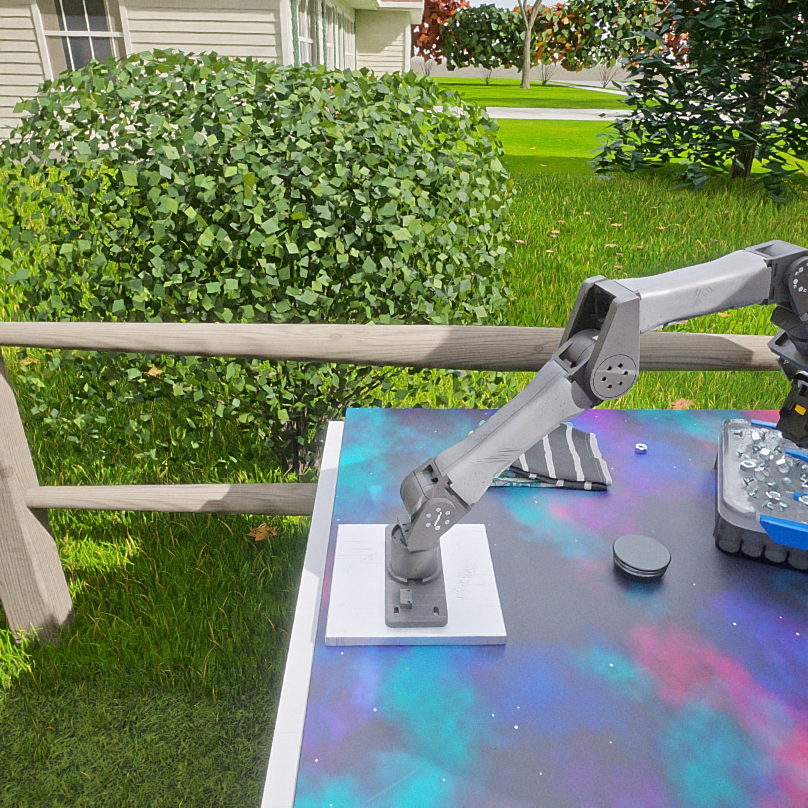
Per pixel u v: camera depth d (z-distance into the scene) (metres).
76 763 1.424
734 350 1.369
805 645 0.804
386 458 1.165
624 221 6.501
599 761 0.664
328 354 1.371
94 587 1.866
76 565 1.975
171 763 1.436
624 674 0.760
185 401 2.861
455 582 0.865
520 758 0.666
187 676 1.614
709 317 3.913
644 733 0.693
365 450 1.188
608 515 1.029
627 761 0.665
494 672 0.759
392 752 0.669
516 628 0.819
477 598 0.840
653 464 1.164
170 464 2.467
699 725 0.703
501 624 0.802
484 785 0.640
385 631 0.789
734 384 3.203
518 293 4.370
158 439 2.588
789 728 0.702
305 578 0.896
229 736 1.478
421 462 1.156
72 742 1.476
